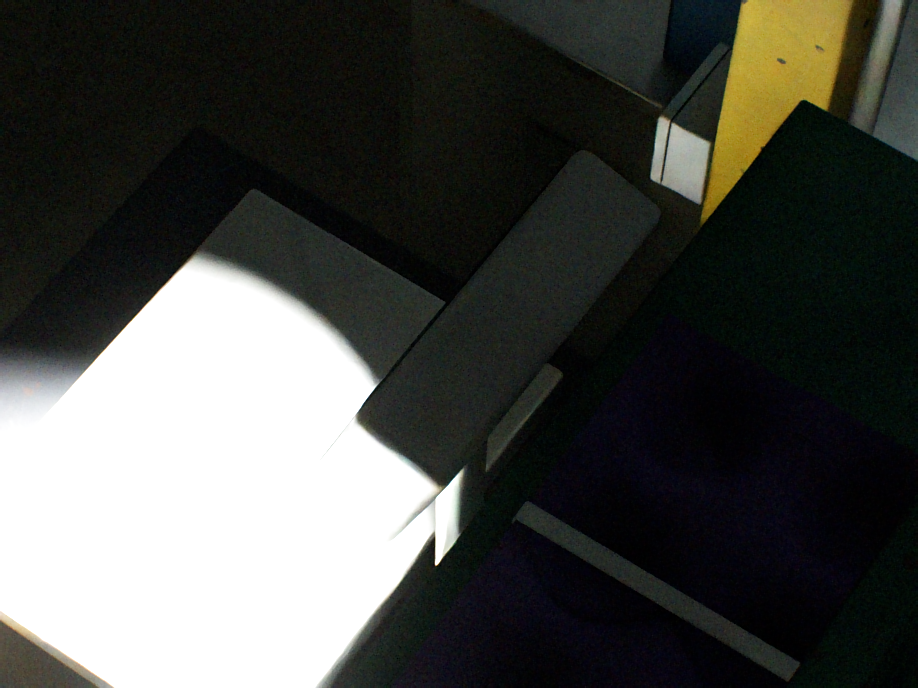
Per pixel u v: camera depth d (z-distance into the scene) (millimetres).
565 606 1233
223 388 1841
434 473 1327
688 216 2309
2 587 1756
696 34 2134
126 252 2010
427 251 2688
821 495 1266
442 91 2408
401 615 1301
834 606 1213
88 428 1823
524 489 1340
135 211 2031
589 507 1249
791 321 1397
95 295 1989
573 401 1369
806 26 1610
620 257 1401
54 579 1759
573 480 1247
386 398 1333
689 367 1289
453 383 1346
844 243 1424
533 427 1857
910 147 2158
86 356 1960
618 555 1221
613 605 1240
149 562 1767
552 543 1246
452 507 1604
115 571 1763
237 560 1769
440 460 1329
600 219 1405
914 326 1396
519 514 1233
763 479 1249
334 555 1772
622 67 2199
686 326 1292
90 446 1815
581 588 1245
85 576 1761
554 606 1226
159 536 1778
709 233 1427
